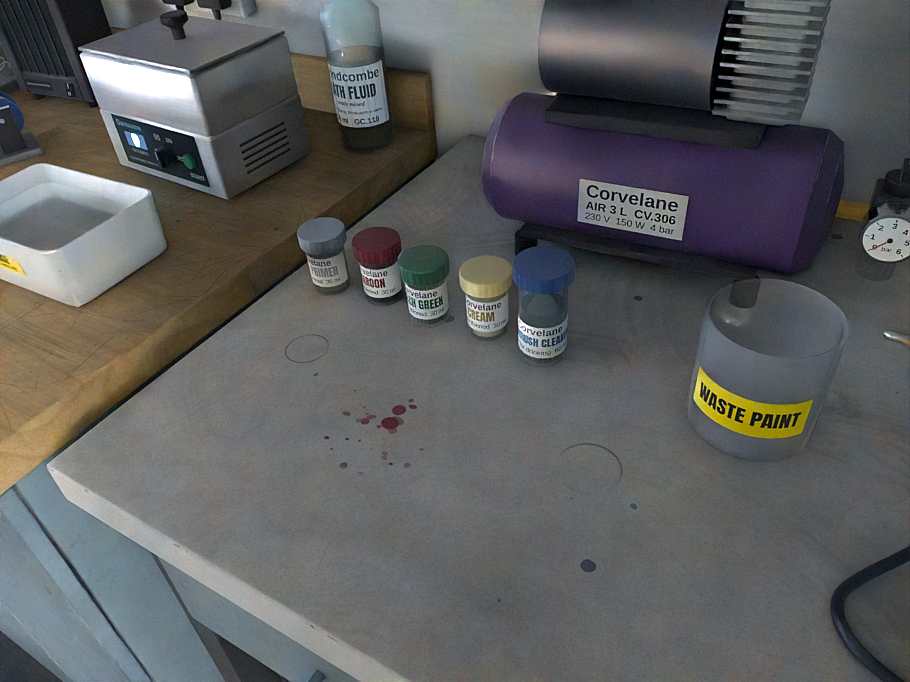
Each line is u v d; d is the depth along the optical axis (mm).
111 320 655
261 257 726
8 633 1222
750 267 596
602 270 661
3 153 946
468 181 816
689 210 572
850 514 441
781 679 368
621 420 515
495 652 391
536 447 500
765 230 551
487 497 470
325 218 651
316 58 963
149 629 747
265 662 562
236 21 1017
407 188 813
